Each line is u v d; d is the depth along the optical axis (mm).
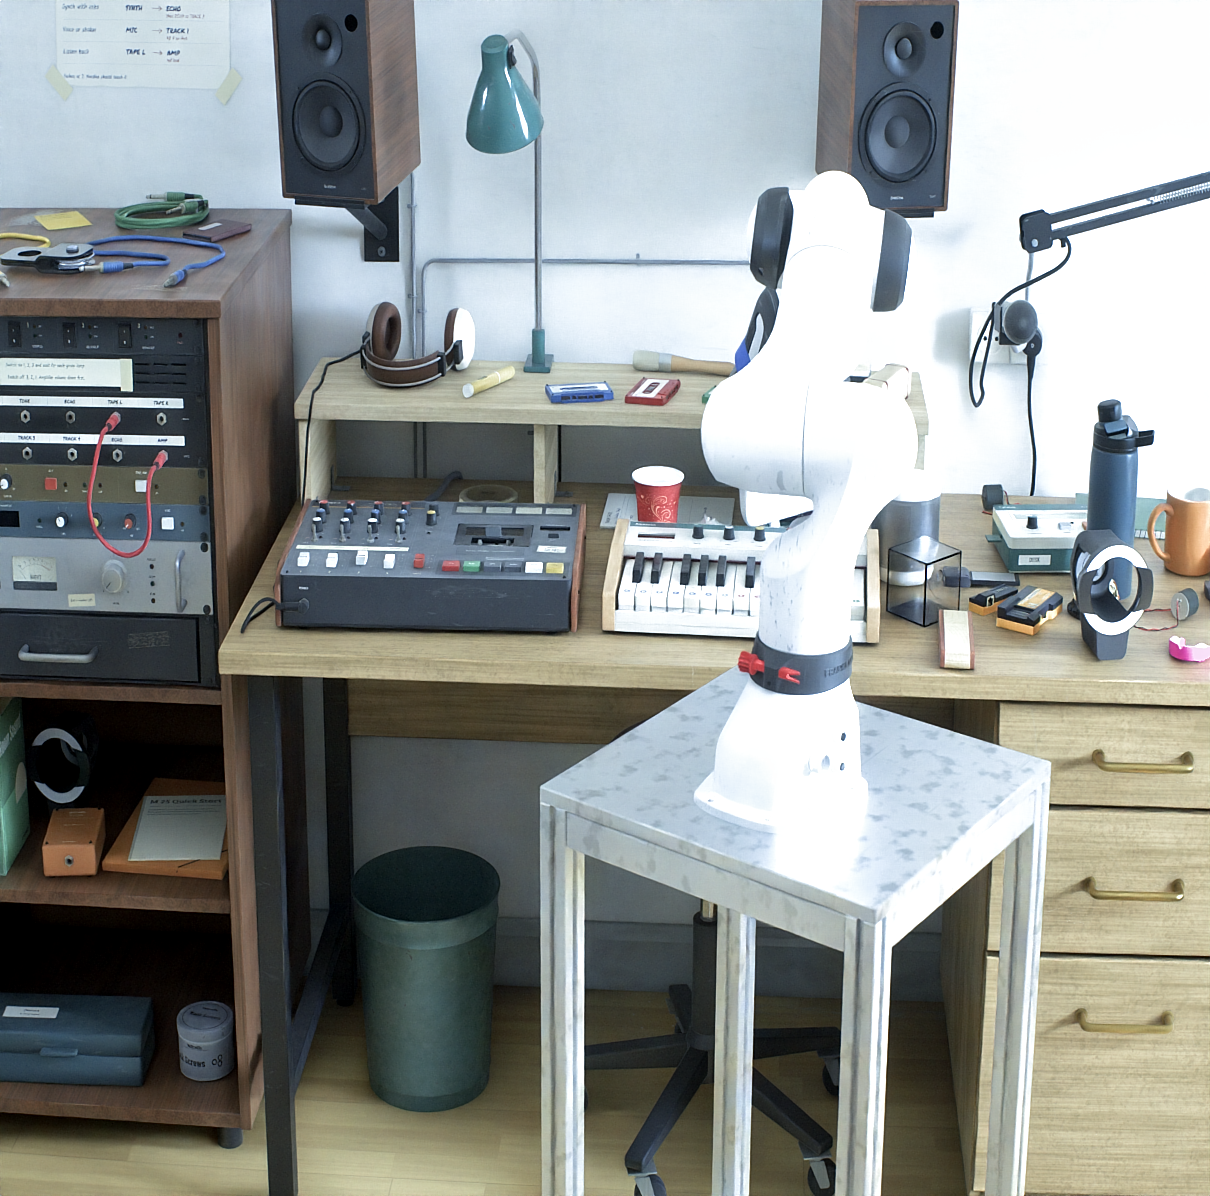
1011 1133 3023
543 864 2888
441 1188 3674
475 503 3630
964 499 3893
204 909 3637
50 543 3498
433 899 4003
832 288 2824
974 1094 3453
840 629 2808
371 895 3948
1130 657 3305
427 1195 3657
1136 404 3886
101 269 3503
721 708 3067
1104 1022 3384
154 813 3853
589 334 3928
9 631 3536
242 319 3536
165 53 3860
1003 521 3632
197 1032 3765
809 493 2766
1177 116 3761
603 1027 4099
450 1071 3850
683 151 3840
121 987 4046
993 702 3323
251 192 3911
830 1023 4107
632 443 3969
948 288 3862
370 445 4005
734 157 3836
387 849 4189
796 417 2739
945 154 3573
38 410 3447
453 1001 3813
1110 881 3329
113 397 3433
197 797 3906
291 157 3650
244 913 3633
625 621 3365
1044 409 3900
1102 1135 3430
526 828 4159
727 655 3311
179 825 3815
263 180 3904
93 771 4032
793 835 2750
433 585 3355
